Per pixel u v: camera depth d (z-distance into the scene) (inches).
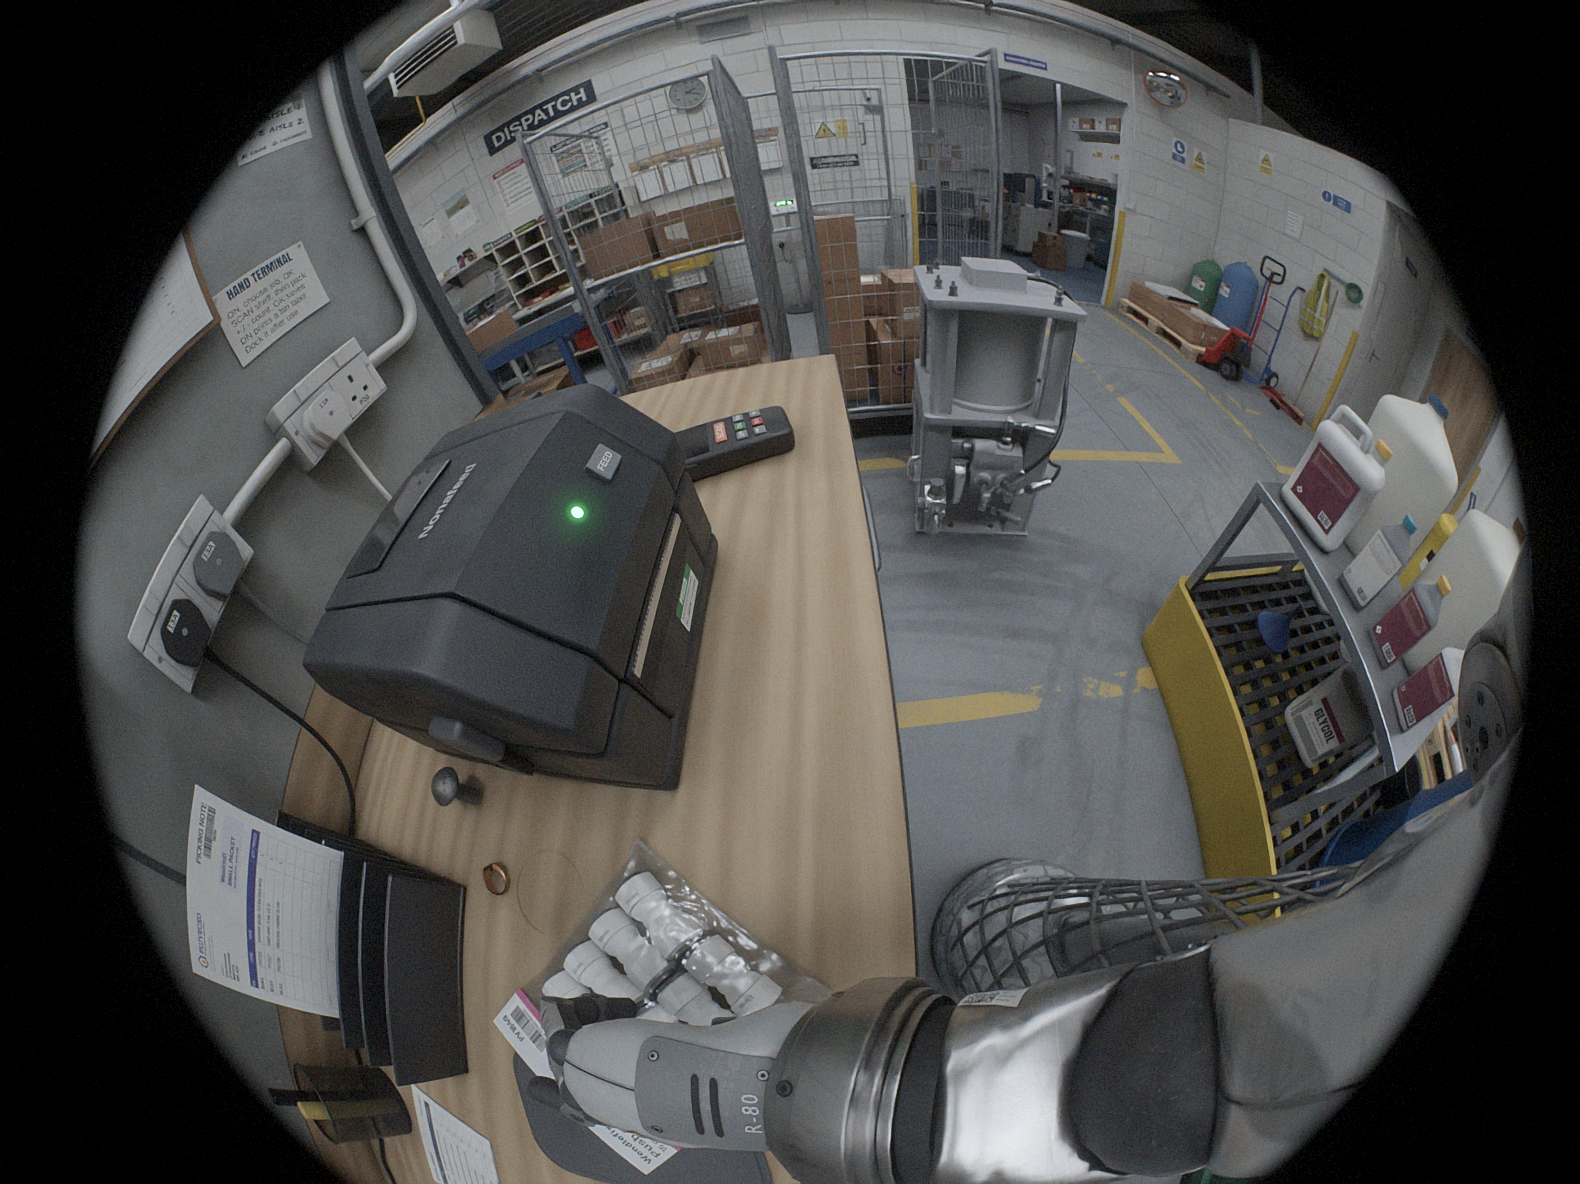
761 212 53.53
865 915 7.77
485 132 51.58
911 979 3.05
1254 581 33.77
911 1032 2.27
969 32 36.42
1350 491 13.14
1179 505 56.20
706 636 12.39
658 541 9.42
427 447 16.21
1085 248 145.77
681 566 10.82
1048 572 53.00
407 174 50.12
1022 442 46.35
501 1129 3.85
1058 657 46.18
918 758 42.82
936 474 51.31
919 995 2.78
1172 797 33.98
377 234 8.06
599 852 9.18
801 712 10.68
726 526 14.88
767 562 13.63
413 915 6.36
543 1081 2.91
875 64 53.22
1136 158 59.43
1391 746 8.53
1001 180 33.06
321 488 9.97
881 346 58.52
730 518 15.09
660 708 9.42
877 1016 2.43
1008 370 38.69
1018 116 154.49
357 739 11.44
